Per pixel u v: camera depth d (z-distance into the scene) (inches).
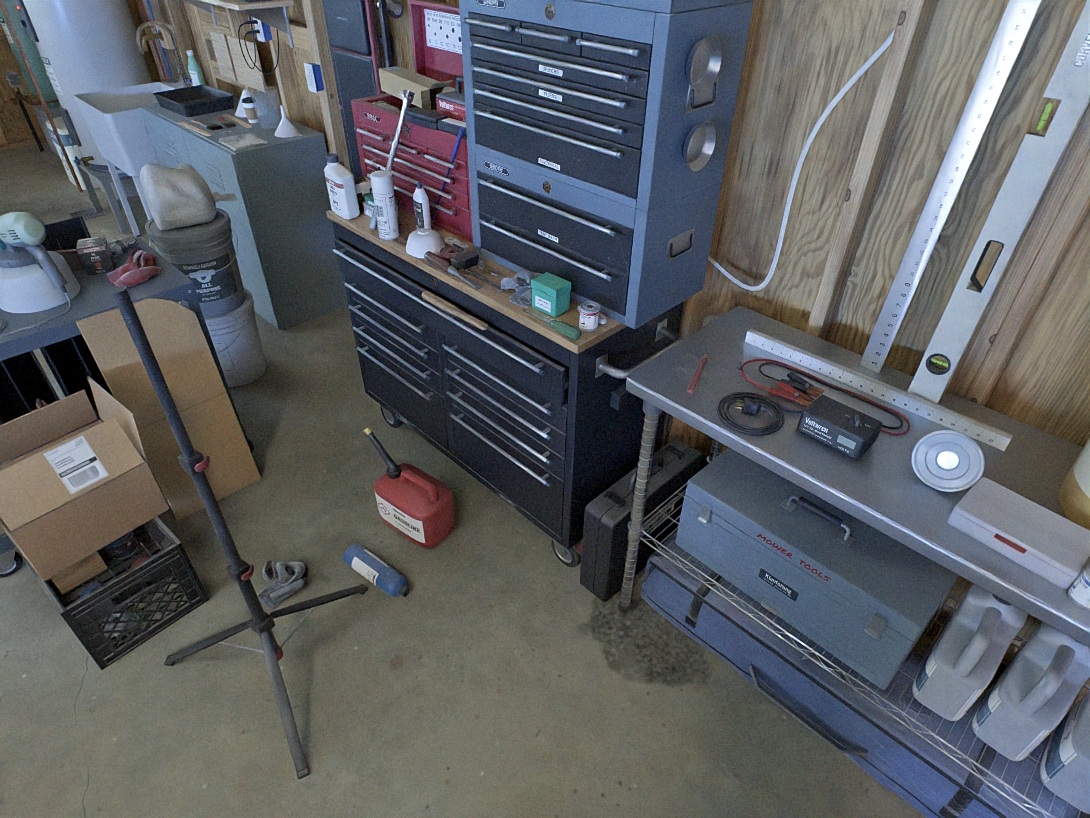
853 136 61.56
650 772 68.60
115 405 76.48
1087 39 43.07
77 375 105.50
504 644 79.96
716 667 77.96
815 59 61.03
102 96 152.82
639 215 59.94
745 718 73.20
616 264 64.57
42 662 77.35
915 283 58.41
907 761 63.39
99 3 147.72
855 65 58.90
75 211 182.10
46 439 78.68
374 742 70.63
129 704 73.54
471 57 66.66
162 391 51.91
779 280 73.43
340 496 98.92
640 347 73.57
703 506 66.26
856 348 70.42
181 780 67.40
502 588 86.34
